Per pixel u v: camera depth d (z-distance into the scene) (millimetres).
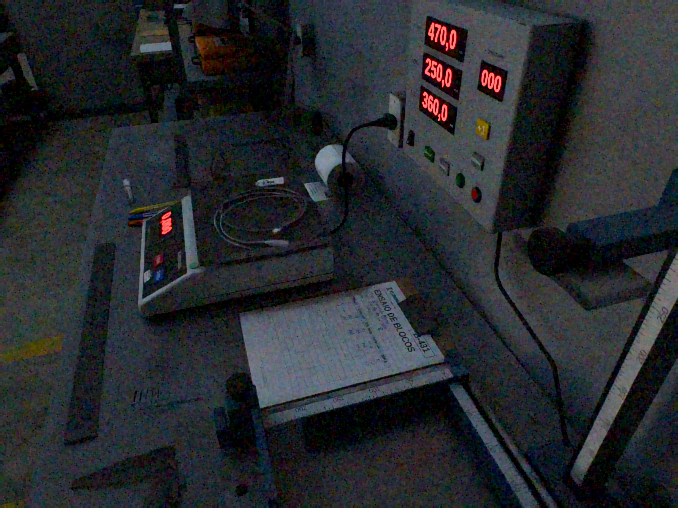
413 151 829
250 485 580
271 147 1461
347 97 1355
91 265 977
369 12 1086
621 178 506
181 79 1899
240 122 1645
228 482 583
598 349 584
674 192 350
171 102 4072
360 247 1012
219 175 1212
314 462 603
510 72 540
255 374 729
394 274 934
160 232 956
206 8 1334
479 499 561
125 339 802
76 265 2471
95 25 3998
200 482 596
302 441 627
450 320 826
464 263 871
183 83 1909
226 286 840
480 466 594
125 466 609
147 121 4220
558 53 520
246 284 850
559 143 584
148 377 735
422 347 768
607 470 520
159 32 3124
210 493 585
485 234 784
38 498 583
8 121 4284
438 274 932
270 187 989
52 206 2988
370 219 1105
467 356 758
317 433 624
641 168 480
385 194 1201
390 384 638
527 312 711
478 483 577
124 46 4144
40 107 4592
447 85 676
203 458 623
